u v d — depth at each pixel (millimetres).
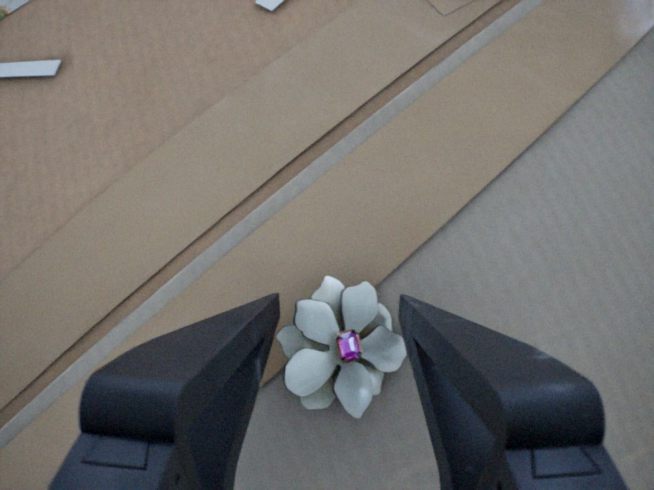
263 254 158
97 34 204
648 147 164
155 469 64
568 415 66
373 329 140
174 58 195
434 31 190
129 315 155
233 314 115
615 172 161
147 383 72
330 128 178
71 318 160
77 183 178
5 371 155
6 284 166
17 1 218
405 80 184
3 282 166
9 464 139
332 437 139
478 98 173
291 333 130
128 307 161
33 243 171
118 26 205
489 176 162
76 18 209
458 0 195
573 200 159
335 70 186
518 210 159
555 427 66
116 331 153
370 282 153
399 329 148
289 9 200
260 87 186
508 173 163
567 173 162
